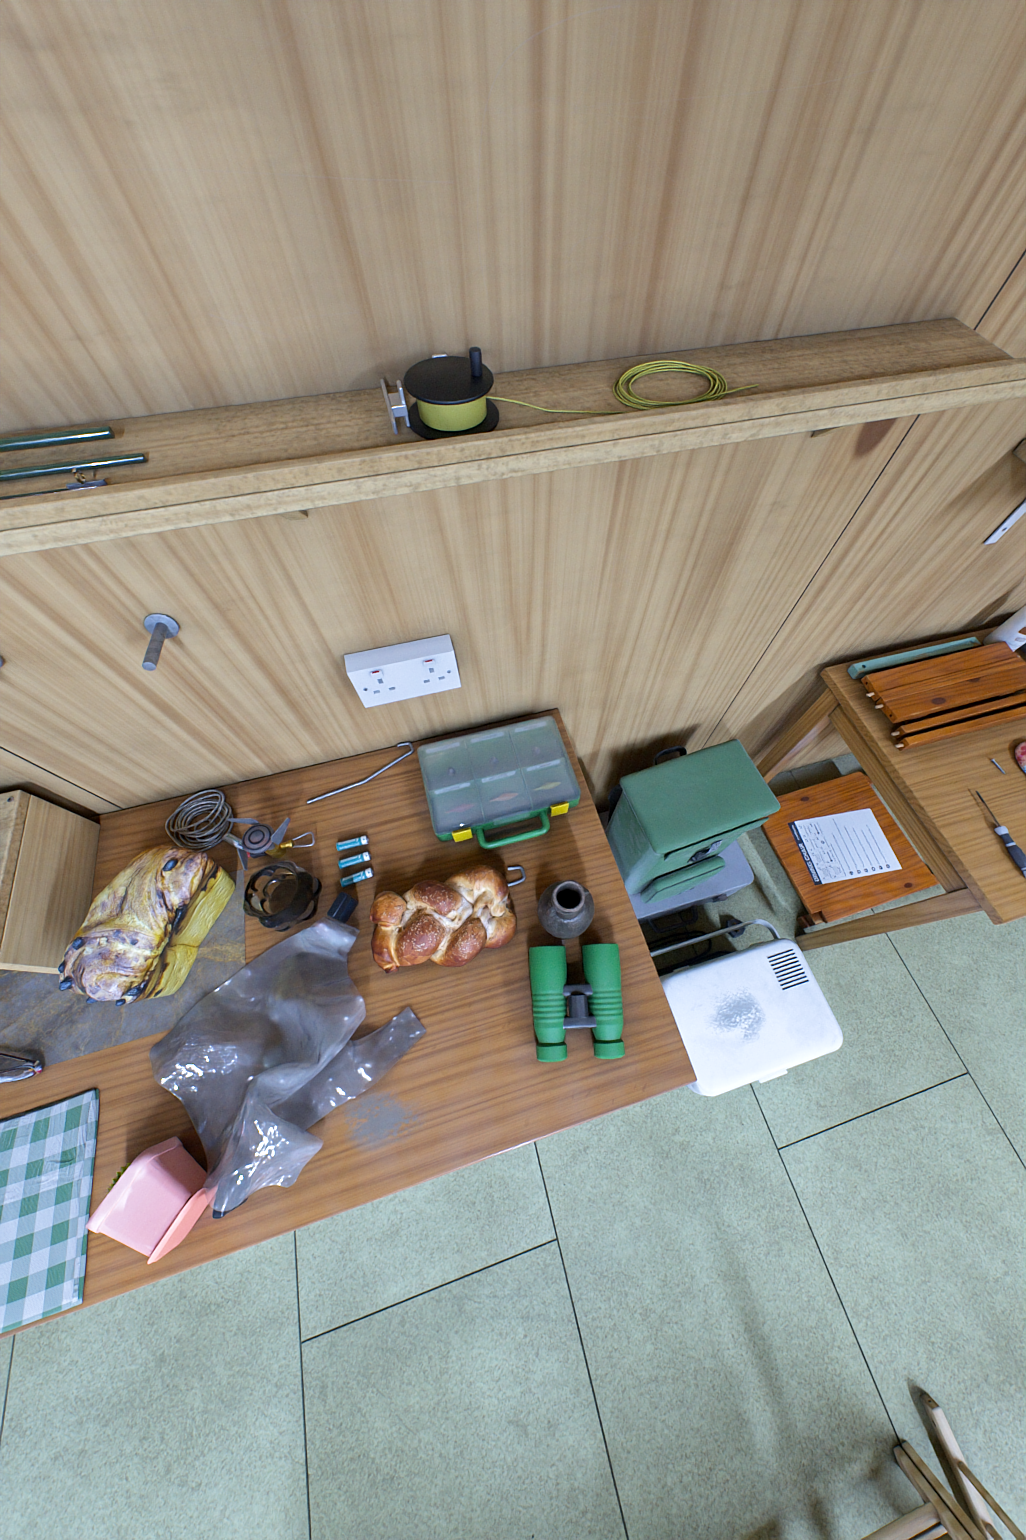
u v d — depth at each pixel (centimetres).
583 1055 68.9
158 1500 99.4
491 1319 112.7
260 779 87.5
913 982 148.4
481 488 53.0
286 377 40.0
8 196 29.0
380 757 90.2
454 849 82.4
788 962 118.4
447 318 39.7
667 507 62.2
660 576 72.7
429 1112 65.5
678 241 39.6
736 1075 107.3
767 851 166.6
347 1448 103.2
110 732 68.4
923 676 104.3
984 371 43.5
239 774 85.6
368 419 39.8
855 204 40.8
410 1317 112.5
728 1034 111.0
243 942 74.7
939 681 103.8
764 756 159.2
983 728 102.8
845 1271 117.9
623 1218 121.4
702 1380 109.0
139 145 28.8
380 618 64.5
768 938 153.3
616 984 69.1
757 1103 133.2
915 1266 118.6
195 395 39.4
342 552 54.8
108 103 27.3
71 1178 61.0
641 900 136.4
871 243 43.6
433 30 28.2
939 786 96.9
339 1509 99.5
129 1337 110.0
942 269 47.1
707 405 39.4
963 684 103.6
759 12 31.0
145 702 65.5
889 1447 105.1
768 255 42.2
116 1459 101.8
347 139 30.7
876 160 38.8
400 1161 63.0
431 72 29.4
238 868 80.0
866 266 45.0
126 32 25.7
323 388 41.4
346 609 61.7
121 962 60.9
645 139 34.3
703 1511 100.4
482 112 31.3
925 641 118.4
